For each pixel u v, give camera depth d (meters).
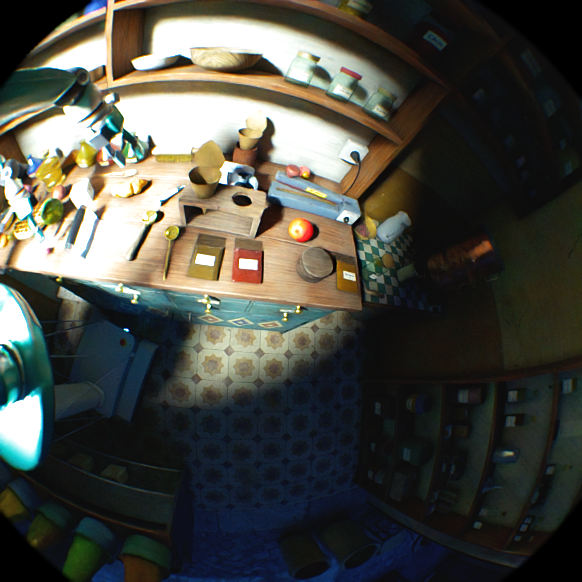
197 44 0.197
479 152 0.422
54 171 0.290
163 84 0.300
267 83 0.286
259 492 0.962
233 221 0.538
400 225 0.837
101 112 0.128
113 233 0.419
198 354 1.157
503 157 0.291
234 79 0.267
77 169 0.401
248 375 1.219
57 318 0.825
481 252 0.582
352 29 0.151
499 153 0.288
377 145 0.520
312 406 1.284
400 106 0.379
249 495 0.934
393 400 1.133
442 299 1.006
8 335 0.144
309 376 1.344
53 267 0.320
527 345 0.469
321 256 0.552
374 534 0.792
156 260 0.447
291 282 0.552
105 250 0.400
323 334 1.474
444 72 0.176
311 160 0.675
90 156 0.382
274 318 0.905
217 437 1.028
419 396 0.951
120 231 0.428
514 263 0.571
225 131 0.536
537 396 0.339
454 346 0.908
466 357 0.814
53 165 0.269
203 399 1.082
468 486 0.461
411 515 0.567
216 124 0.502
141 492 0.490
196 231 0.505
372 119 0.385
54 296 0.775
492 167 0.452
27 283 0.499
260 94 0.406
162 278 0.441
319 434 1.232
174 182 0.526
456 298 0.938
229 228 0.527
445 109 0.327
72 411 0.425
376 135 0.519
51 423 0.181
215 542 0.674
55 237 0.335
